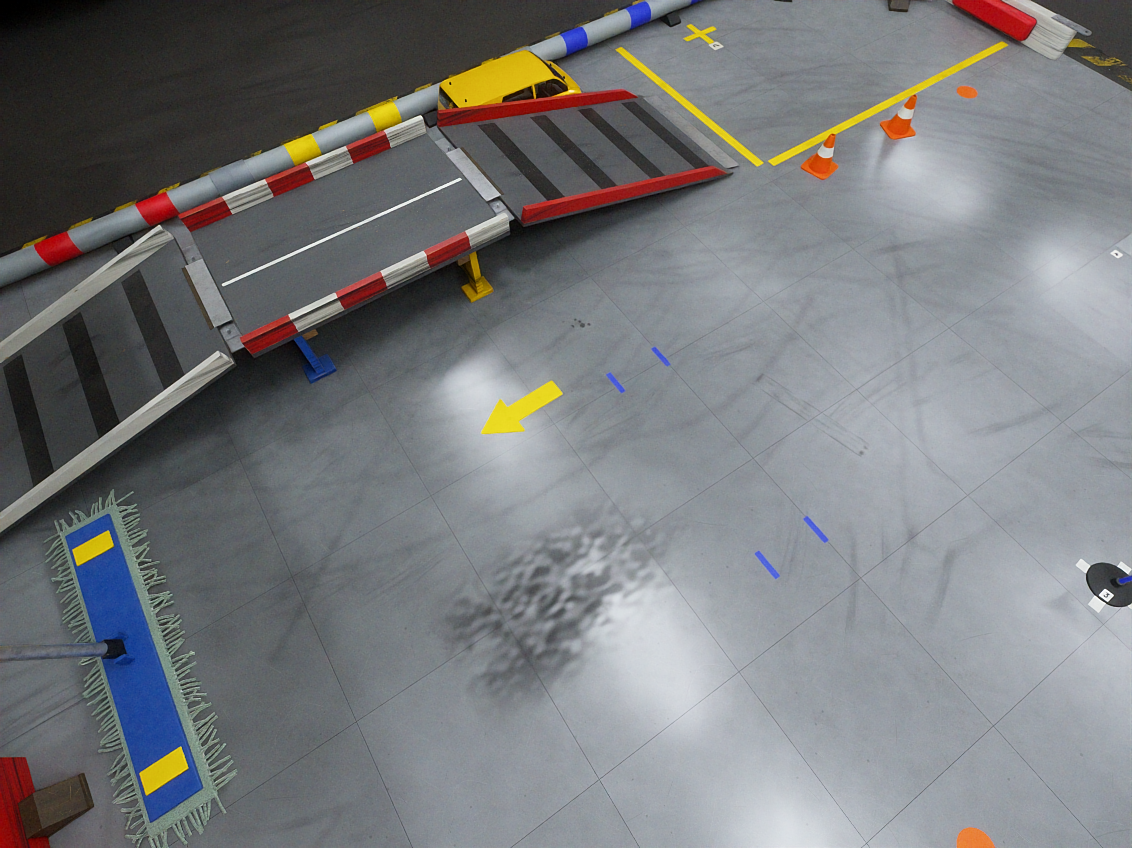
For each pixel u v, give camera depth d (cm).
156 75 193.6
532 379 136.7
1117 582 110.7
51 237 150.3
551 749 102.0
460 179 141.9
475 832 96.7
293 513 122.7
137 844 96.2
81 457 115.2
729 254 153.2
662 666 107.8
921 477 123.7
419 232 134.1
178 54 198.8
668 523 120.2
